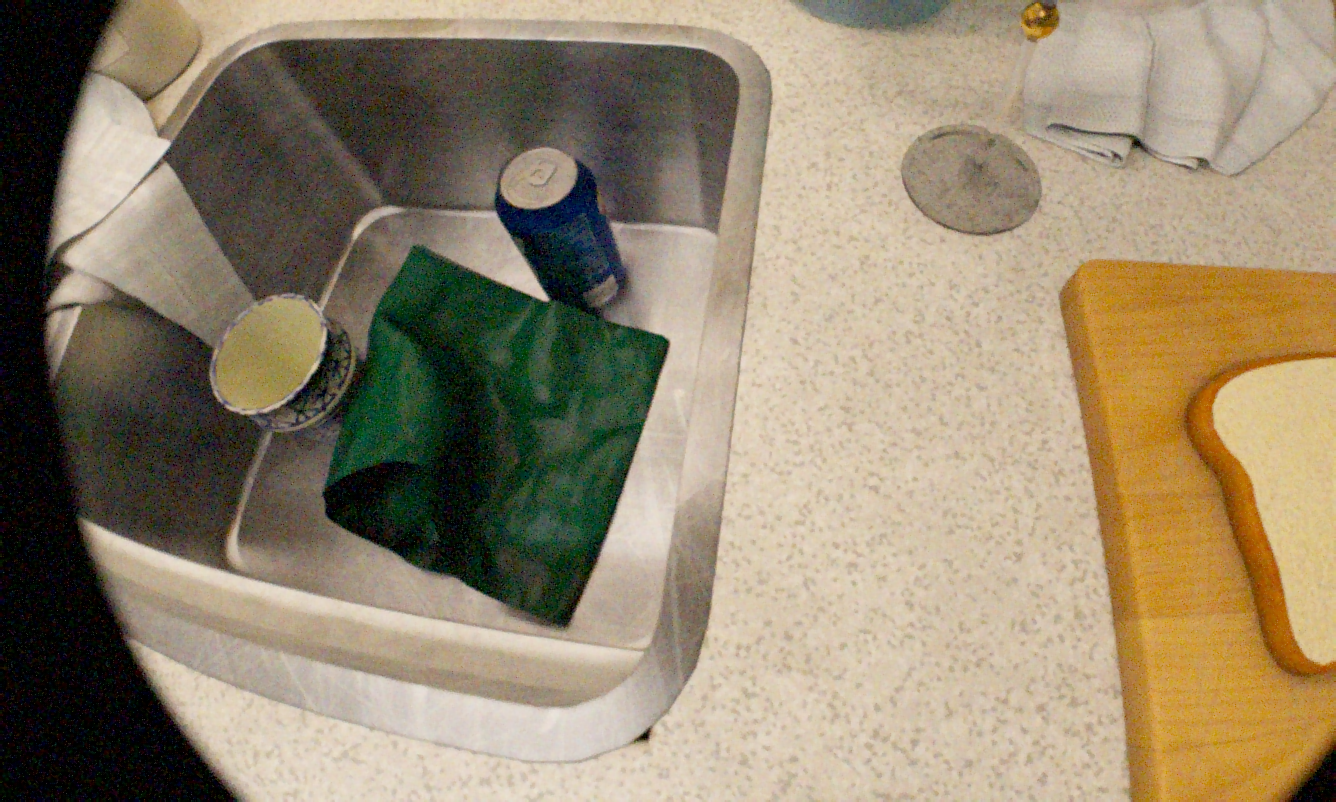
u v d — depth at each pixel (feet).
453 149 1.448
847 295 0.904
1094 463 0.770
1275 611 0.602
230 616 0.788
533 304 1.472
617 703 0.655
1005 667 0.677
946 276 0.921
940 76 1.123
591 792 0.615
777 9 1.209
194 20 1.244
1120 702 0.655
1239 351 0.786
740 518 0.756
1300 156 1.054
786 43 1.161
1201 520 0.683
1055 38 1.118
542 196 1.175
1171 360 0.780
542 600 1.152
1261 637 0.618
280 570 1.201
